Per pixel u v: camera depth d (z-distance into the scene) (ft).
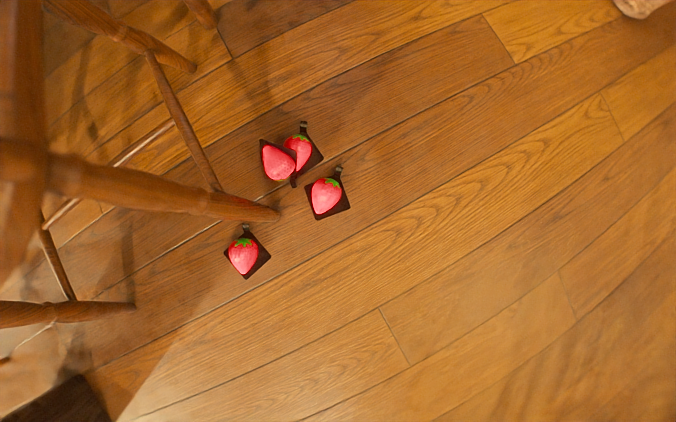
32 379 1.787
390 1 1.914
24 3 0.411
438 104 1.883
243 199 1.390
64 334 1.809
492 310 1.830
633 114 1.893
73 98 1.883
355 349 1.819
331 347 1.819
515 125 1.881
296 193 1.857
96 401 1.765
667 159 1.880
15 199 0.385
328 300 1.832
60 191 0.549
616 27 1.927
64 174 0.540
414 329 1.825
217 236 1.845
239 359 1.813
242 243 1.721
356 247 1.845
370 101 1.882
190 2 1.560
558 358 1.815
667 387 1.795
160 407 1.793
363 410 1.801
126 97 1.882
